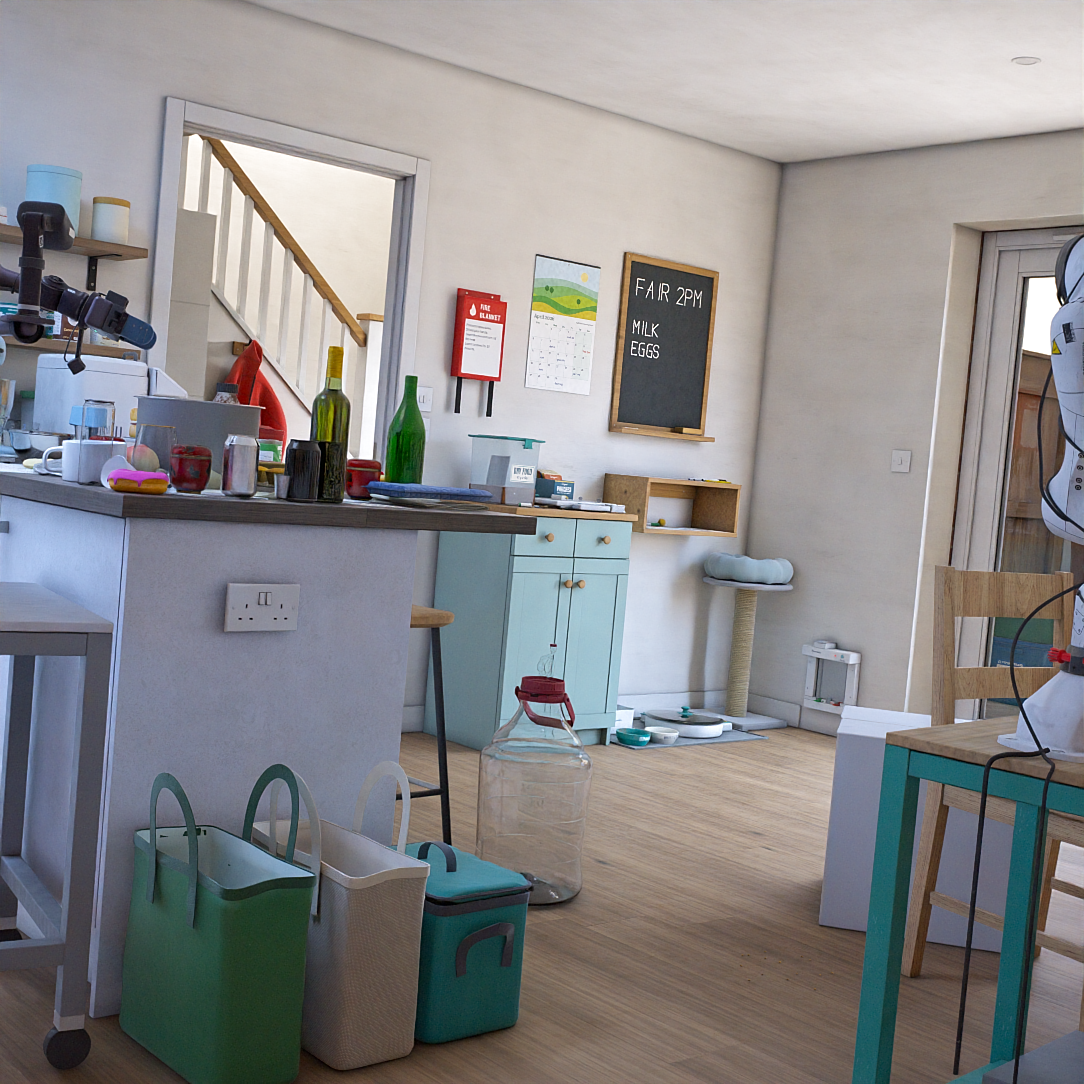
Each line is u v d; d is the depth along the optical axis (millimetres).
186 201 7621
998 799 3022
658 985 3010
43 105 4393
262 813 2774
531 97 5574
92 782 2352
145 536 2570
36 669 2826
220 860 2620
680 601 6350
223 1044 2308
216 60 4736
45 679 2793
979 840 1931
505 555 5170
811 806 4805
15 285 2610
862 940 3429
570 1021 2774
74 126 4459
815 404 6329
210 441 3031
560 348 5776
